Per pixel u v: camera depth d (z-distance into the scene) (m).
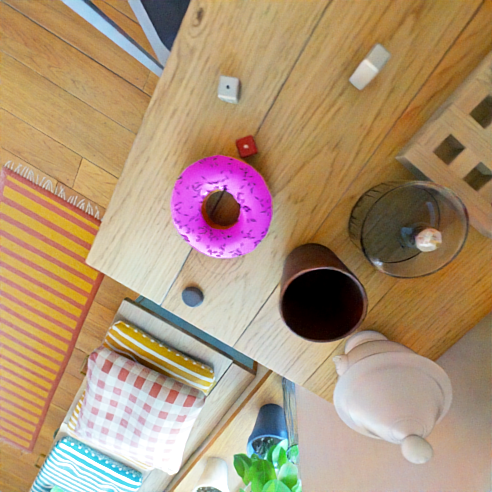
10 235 1.270
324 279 0.287
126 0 0.932
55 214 1.211
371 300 0.295
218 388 0.850
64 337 1.436
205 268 0.303
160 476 1.017
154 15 0.727
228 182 0.237
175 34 0.741
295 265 0.224
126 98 1.032
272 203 0.254
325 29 0.223
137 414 0.700
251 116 0.249
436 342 0.303
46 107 1.073
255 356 0.335
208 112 0.251
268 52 0.232
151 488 1.045
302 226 0.277
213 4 0.225
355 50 0.225
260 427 0.687
